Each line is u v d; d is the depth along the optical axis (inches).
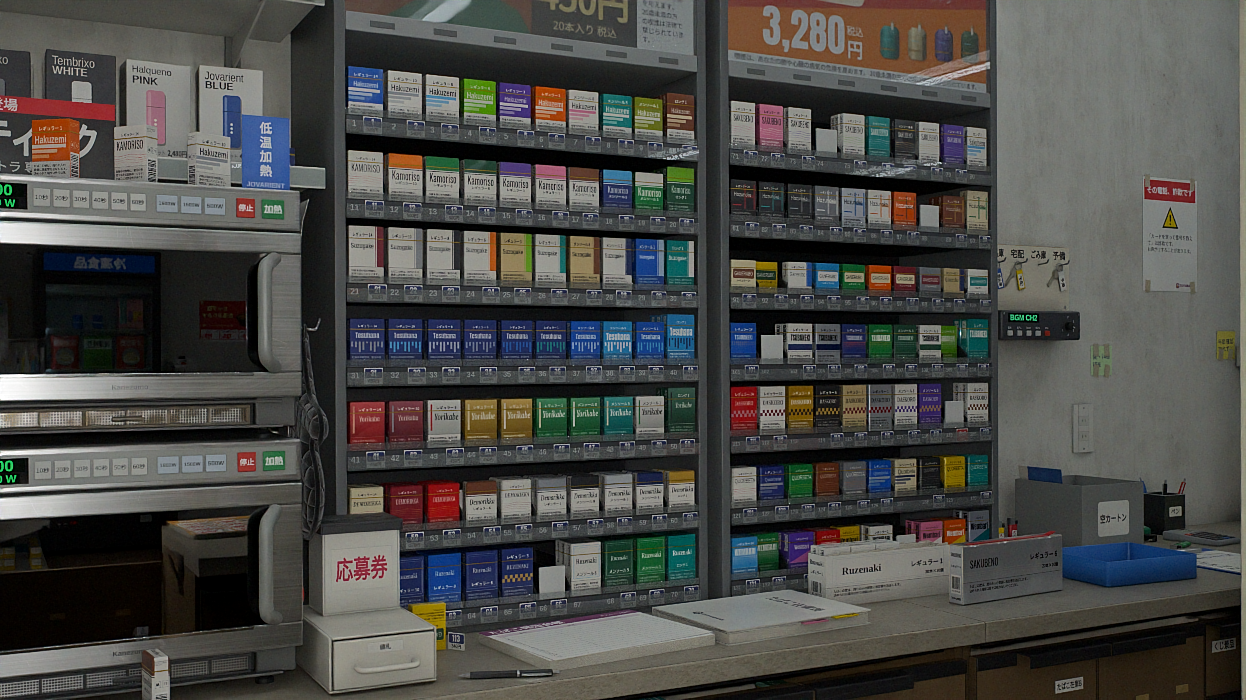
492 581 79.83
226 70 72.66
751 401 89.16
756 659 73.08
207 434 70.44
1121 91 123.78
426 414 78.09
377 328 76.33
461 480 90.62
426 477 89.38
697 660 71.50
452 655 72.97
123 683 63.22
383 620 68.40
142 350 62.53
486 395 91.55
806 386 91.42
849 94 94.46
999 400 116.05
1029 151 117.91
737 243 95.89
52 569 60.58
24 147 66.09
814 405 92.04
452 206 78.36
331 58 75.49
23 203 59.68
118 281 62.01
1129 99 124.32
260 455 64.88
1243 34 29.15
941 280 97.90
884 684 77.64
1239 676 95.56
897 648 78.04
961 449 102.89
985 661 83.22
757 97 95.40
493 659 71.95
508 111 80.42
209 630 63.54
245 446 64.57
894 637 77.92
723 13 87.94
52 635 60.58
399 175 77.01
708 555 89.49
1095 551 102.16
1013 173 116.94
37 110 66.39
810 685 76.11
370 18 76.01
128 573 62.20
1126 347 124.04
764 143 89.73
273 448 65.19
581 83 90.32
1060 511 109.97
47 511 60.06
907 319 108.81
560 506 82.09
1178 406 127.61
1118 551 103.17
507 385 92.33
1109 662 88.91
